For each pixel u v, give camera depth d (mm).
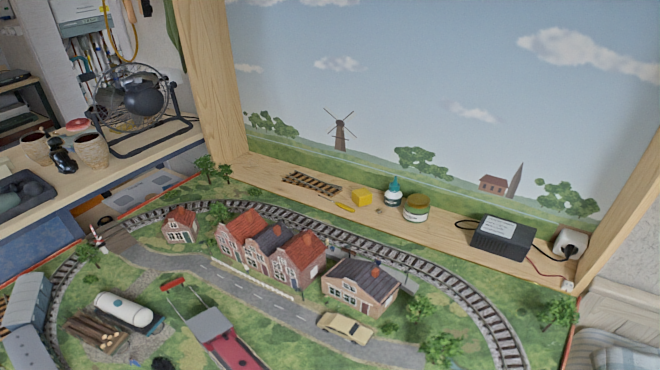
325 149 1041
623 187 658
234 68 1030
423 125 829
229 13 911
